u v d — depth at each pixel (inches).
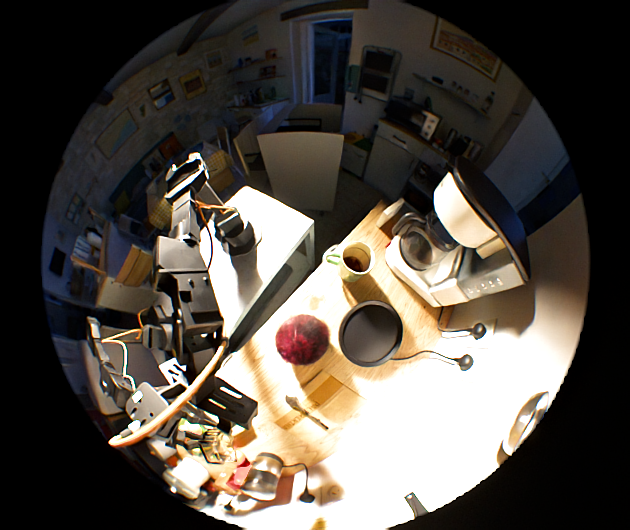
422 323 14.90
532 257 4.73
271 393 12.42
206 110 64.16
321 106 38.85
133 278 22.25
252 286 22.58
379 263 17.44
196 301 4.85
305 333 11.63
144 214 61.43
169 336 16.62
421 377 12.01
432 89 20.00
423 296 15.32
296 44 23.83
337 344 14.48
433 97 22.63
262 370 13.36
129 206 50.22
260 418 11.06
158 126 42.45
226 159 40.56
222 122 82.30
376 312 14.95
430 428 5.33
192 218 7.13
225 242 24.76
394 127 35.42
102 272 14.11
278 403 12.00
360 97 39.92
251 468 5.32
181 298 4.41
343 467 6.23
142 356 22.01
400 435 6.90
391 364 13.48
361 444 8.71
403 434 6.79
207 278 5.94
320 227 59.86
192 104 50.69
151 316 17.78
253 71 45.61
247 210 27.47
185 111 51.22
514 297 6.07
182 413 4.40
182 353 3.98
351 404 11.85
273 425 10.78
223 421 3.93
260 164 38.36
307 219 26.58
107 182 29.39
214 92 54.94
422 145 33.97
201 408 3.48
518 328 4.17
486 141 19.71
